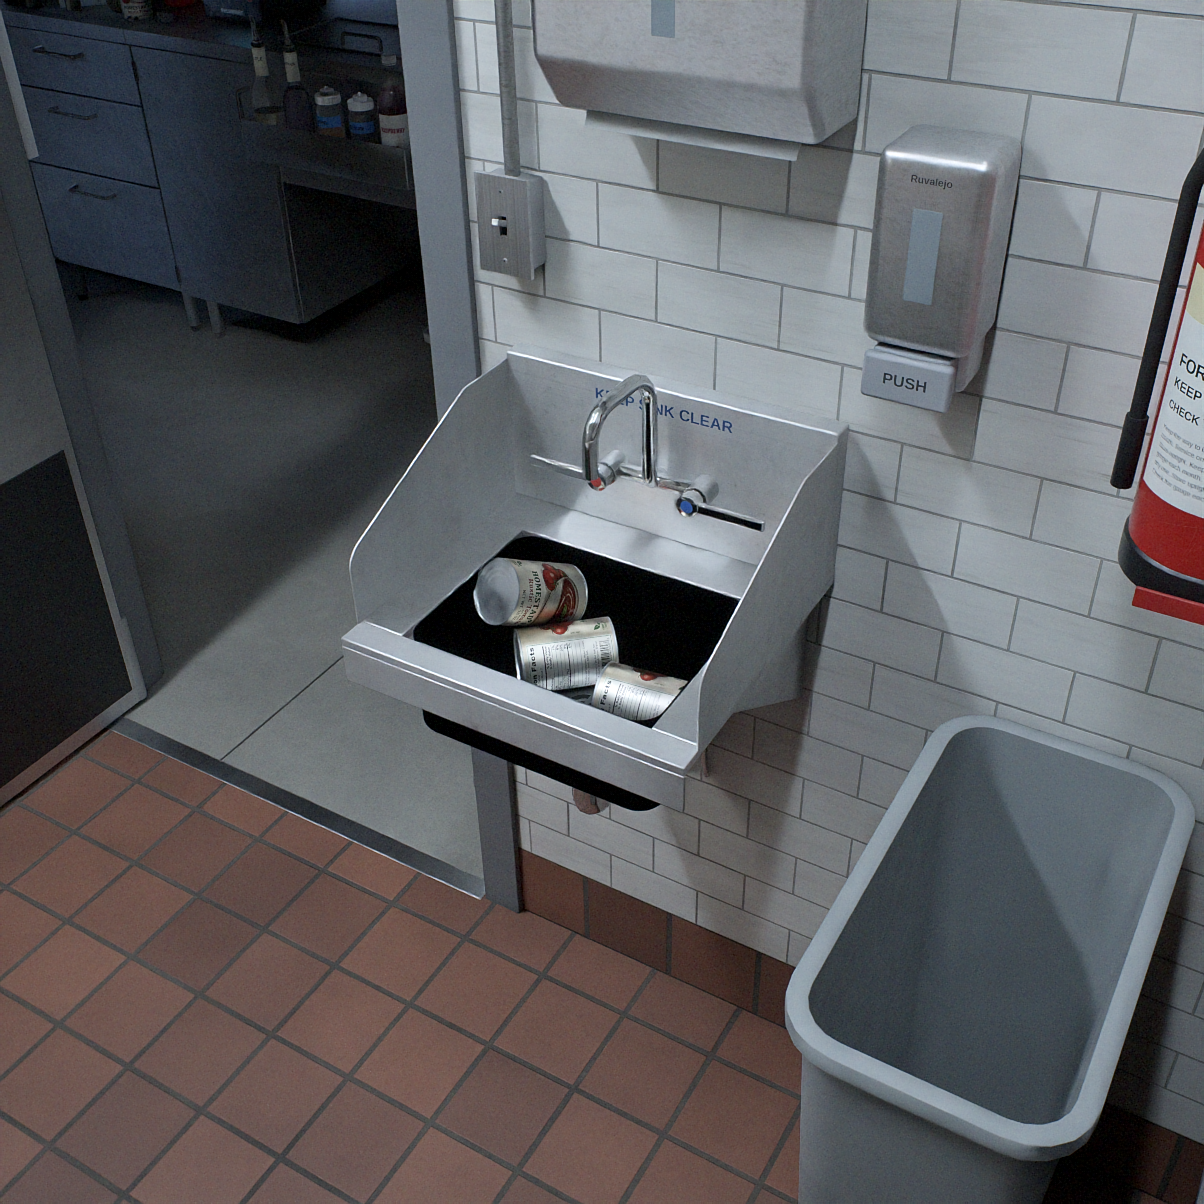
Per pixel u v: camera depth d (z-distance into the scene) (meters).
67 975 2.198
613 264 1.521
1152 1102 1.767
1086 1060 1.342
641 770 1.355
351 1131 1.962
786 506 1.533
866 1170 1.266
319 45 3.405
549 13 1.255
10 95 2.140
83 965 2.214
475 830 2.446
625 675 1.517
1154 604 1.194
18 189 2.193
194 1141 1.953
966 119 1.240
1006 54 1.193
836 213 1.352
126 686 2.691
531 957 2.211
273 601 3.031
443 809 2.490
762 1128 1.954
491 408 1.635
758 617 1.386
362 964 2.206
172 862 2.395
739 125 1.250
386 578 1.544
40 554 2.409
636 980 2.170
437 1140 1.947
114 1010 2.141
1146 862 1.474
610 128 1.342
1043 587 1.452
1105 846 1.514
